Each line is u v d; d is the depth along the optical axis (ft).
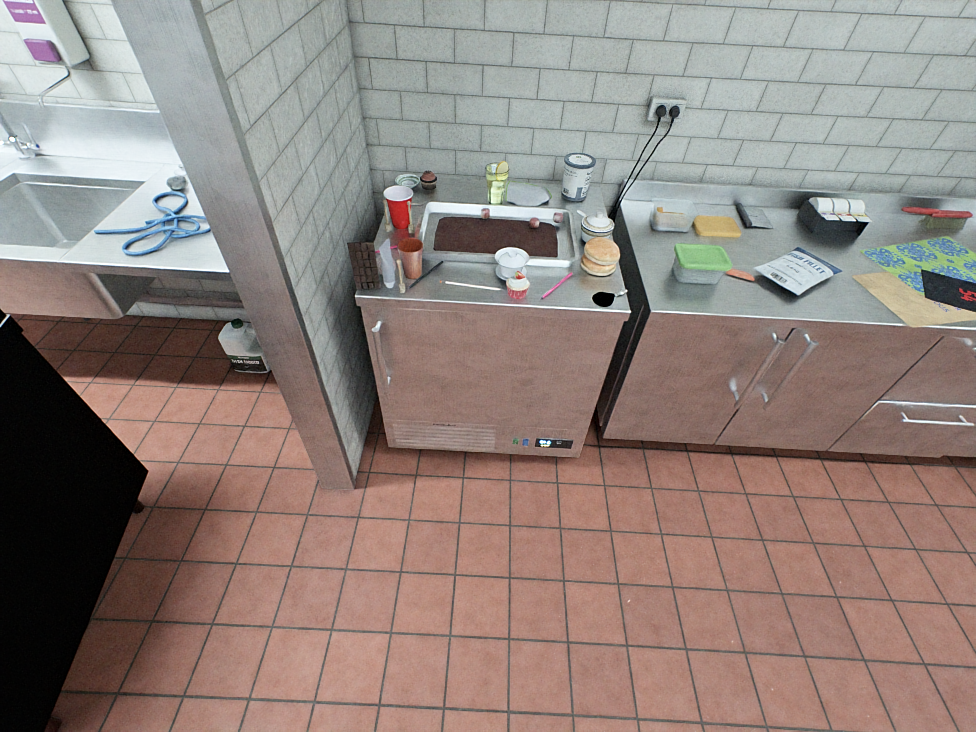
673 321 5.142
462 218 5.586
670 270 5.446
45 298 5.639
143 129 6.179
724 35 5.272
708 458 7.106
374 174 6.557
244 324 7.415
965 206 6.426
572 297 4.731
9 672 4.047
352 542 6.035
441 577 5.794
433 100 5.850
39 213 6.505
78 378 7.619
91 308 5.726
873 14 5.102
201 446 6.878
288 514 6.248
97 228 5.398
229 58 3.037
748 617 5.644
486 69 5.588
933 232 6.246
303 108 4.203
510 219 5.645
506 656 5.263
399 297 4.618
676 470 6.943
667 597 5.753
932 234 6.212
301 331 4.377
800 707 5.074
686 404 6.149
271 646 5.236
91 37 5.522
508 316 4.764
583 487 6.692
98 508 5.185
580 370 5.299
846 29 5.202
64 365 7.786
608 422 6.500
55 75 5.827
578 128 6.024
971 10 5.058
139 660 5.105
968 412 6.055
